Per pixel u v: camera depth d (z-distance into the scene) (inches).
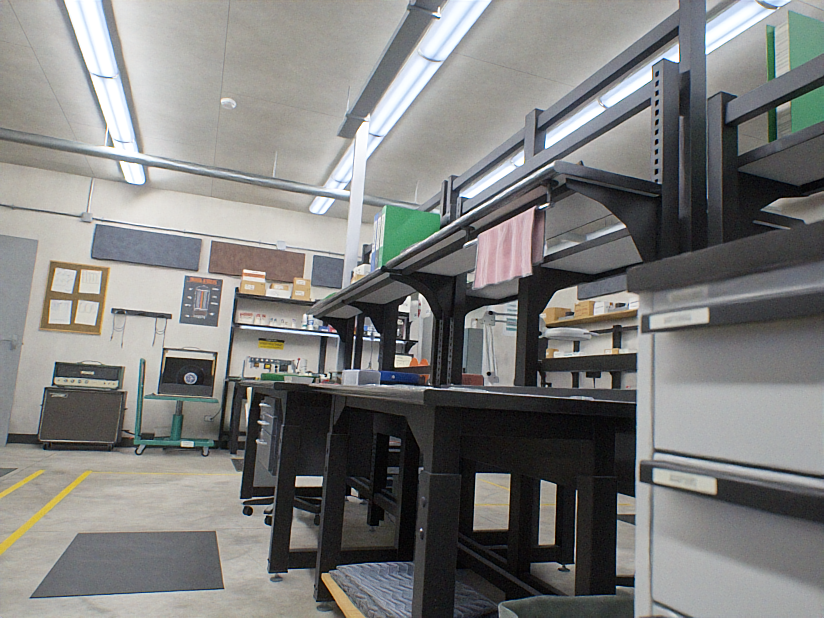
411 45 129.68
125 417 251.14
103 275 253.77
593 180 52.46
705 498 21.04
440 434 49.13
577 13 128.01
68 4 132.67
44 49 156.63
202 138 207.60
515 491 78.80
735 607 19.46
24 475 167.39
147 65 161.24
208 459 226.93
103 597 80.30
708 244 52.92
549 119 81.99
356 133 176.18
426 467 49.64
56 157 235.65
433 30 134.37
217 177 206.38
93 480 166.76
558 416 53.52
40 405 225.47
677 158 56.21
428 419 50.40
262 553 106.11
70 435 225.05
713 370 21.35
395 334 139.48
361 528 130.36
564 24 132.02
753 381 19.77
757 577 18.84
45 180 250.44
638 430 24.52
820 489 16.76
